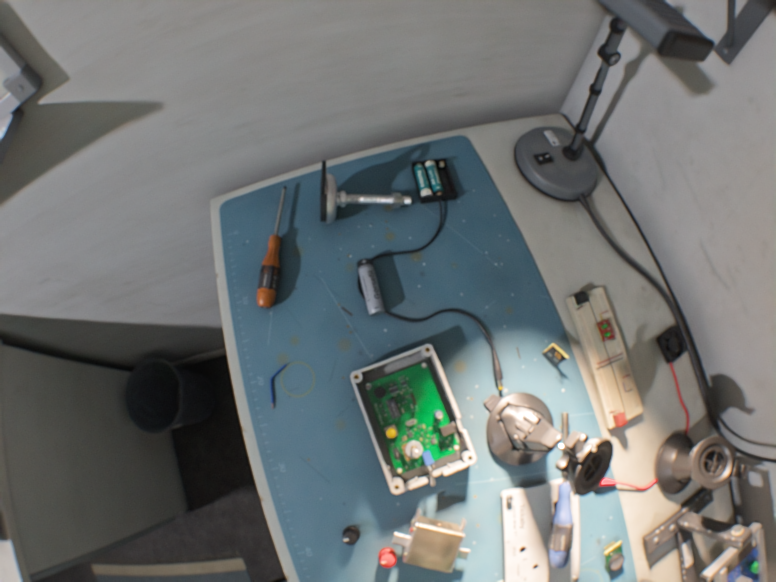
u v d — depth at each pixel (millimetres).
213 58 270
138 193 392
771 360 222
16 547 335
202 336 1008
